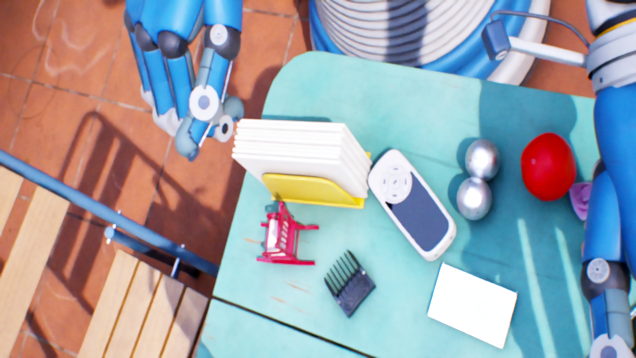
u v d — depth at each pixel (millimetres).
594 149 831
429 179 899
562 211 827
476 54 1504
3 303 1191
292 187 910
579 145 838
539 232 831
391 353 862
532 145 798
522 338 809
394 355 860
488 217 858
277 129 867
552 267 816
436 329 849
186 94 707
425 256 855
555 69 1635
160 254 1561
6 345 1201
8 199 1179
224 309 966
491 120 887
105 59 2188
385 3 1374
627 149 568
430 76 935
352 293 890
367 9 1391
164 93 732
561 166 778
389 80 957
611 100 594
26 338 2038
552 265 816
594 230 573
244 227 987
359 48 1504
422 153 912
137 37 702
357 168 887
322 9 1536
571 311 796
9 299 1196
